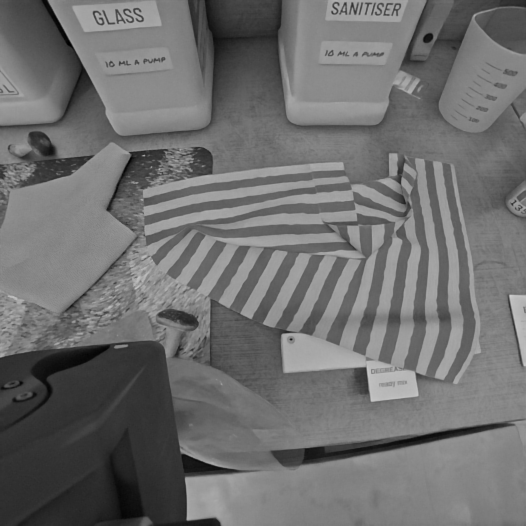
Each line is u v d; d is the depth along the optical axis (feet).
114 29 0.883
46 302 0.957
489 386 0.927
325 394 0.927
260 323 1.009
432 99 1.409
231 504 0.882
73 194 1.169
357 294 1.034
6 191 1.193
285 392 0.930
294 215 1.116
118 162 1.168
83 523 0.179
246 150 1.269
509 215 1.168
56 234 1.104
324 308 1.021
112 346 0.375
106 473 0.217
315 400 0.921
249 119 1.336
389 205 1.142
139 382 0.284
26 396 0.214
